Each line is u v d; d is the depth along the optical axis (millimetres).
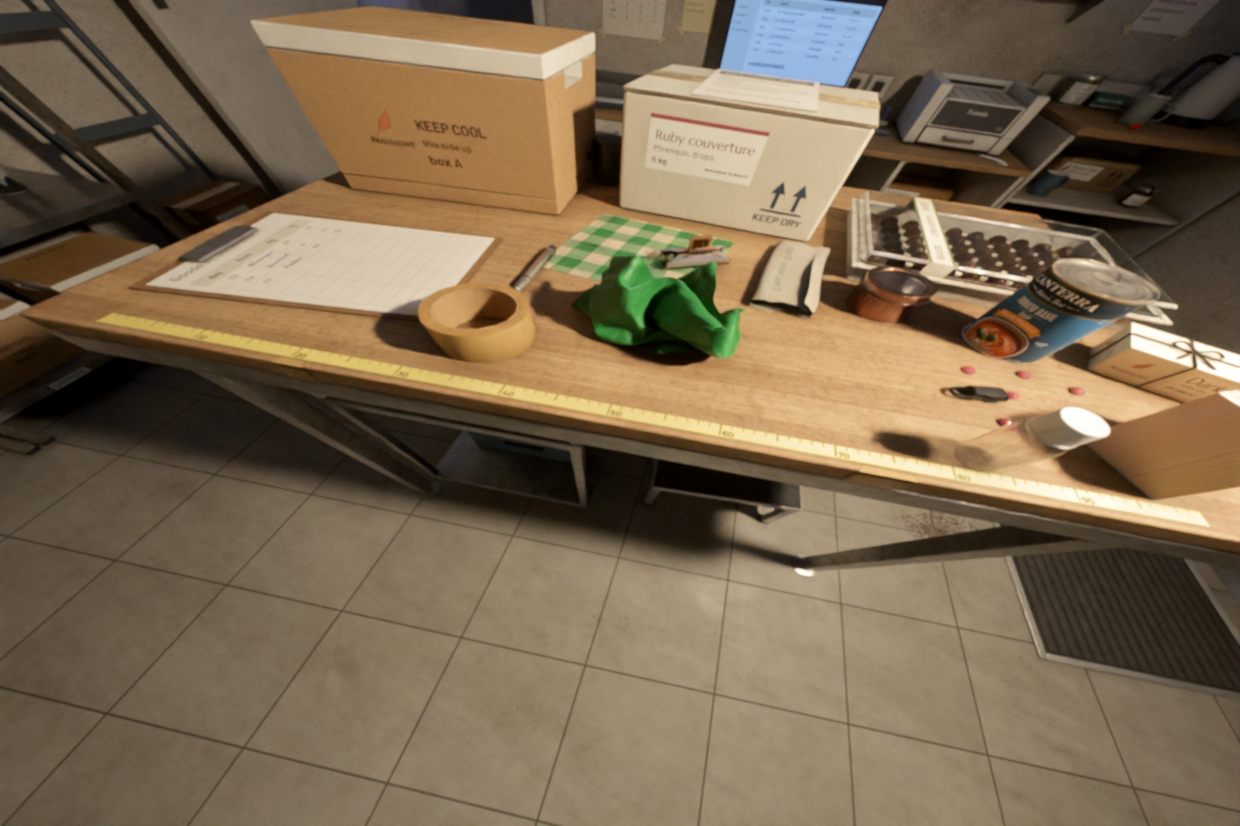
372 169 555
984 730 871
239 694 818
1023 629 1016
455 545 1048
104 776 728
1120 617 1049
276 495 1101
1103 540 358
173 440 1188
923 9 1451
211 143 1672
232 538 1018
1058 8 1387
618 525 1118
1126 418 390
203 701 806
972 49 1520
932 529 1183
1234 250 1330
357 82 456
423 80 445
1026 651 982
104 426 1202
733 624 973
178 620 894
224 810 712
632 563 1052
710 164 521
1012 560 1132
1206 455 295
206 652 859
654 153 527
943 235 529
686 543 1098
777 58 1544
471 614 945
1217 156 1440
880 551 768
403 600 954
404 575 990
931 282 448
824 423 356
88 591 917
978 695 914
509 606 962
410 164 541
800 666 925
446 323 388
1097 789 820
